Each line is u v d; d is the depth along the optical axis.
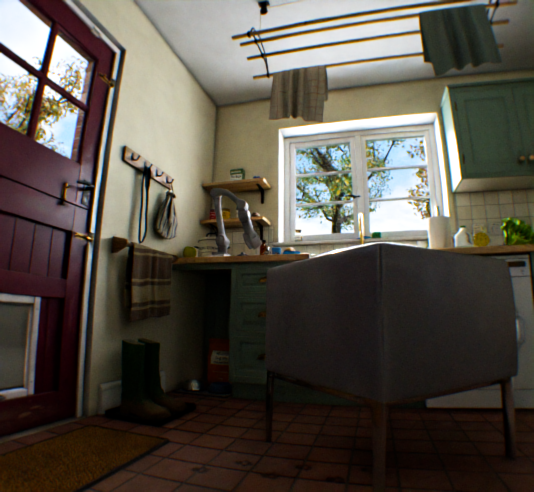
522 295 1.846
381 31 2.349
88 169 1.813
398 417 1.772
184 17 2.273
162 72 2.449
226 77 2.922
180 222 2.647
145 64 2.249
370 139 3.082
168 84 2.526
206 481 1.050
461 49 1.628
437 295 1.040
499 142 2.294
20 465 1.028
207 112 3.158
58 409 1.534
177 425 1.626
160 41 2.423
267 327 1.519
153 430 1.529
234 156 3.207
